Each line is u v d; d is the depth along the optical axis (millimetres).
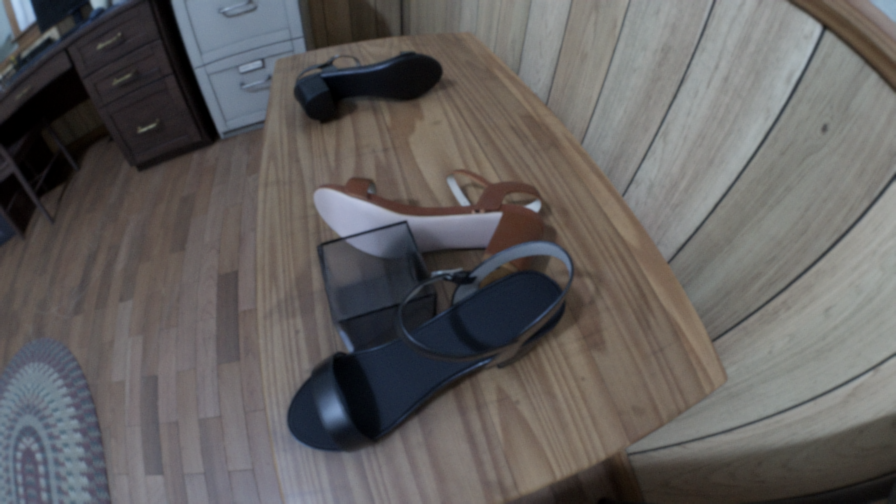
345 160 455
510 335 250
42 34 619
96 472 532
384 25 1627
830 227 194
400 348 284
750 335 320
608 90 481
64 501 436
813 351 224
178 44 892
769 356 290
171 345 785
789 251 252
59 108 1049
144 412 669
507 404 291
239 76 1077
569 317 339
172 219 1031
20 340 683
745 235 312
